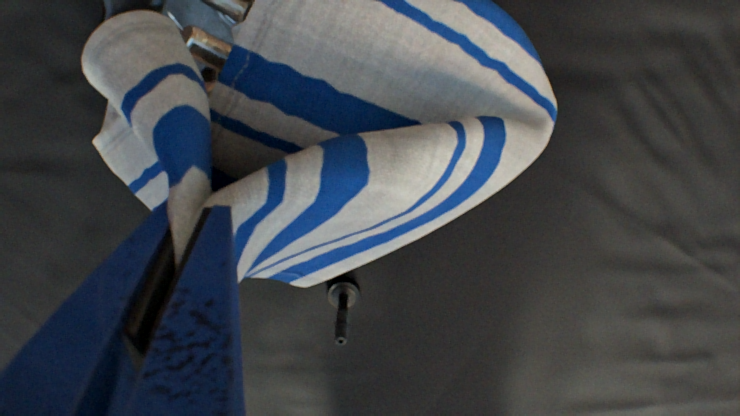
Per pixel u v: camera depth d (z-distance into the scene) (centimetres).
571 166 25.4
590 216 26.3
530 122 20.7
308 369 29.4
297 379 29.7
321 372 29.5
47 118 24.0
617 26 22.9
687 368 30.3
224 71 17.9
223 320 7.1
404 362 29.3
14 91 23.4
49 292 27.6
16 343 29.1
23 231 26.2
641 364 29.9
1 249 26.6
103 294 7.2
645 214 26.3
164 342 6.6
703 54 23.2
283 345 28.8
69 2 22.0
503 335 28.8
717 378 30.8
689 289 28.1
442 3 19.0
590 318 28.5
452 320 28.4
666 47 23.2
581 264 27.3
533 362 29.5
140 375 6.1
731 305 28.7
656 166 25.4
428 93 21.0
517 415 31.0
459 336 28.7
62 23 22.4
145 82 10.7
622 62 23.5
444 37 19.5
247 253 11.7
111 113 22.6
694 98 24.1
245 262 12.0
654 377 30.4
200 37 18.1
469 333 28.7
